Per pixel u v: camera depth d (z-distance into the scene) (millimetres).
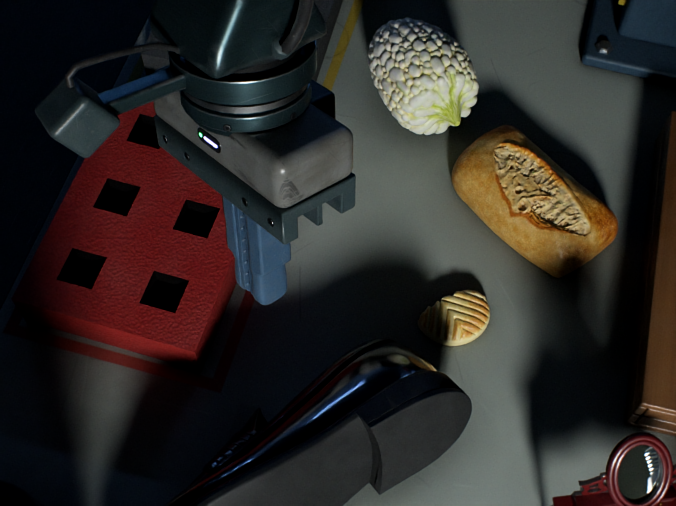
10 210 1729
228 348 747
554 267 766
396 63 796
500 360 745
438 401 649
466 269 783
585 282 779
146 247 745
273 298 547
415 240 796
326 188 461
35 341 748
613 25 892
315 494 642
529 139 846
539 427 720
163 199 766
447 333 742
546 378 739
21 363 739
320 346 749
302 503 637
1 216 1722
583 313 766
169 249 745
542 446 713
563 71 883
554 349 751
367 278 778
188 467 702
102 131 415
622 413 726
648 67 869
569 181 779
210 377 736
